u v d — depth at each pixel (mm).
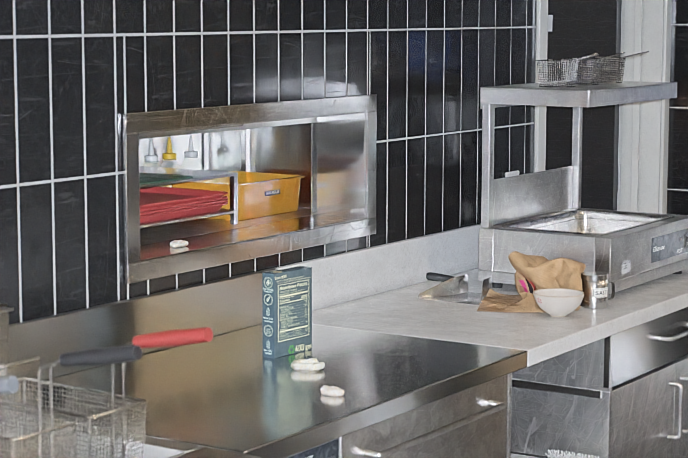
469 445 3789
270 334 3833
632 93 4785
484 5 5135
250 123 4458
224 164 5016
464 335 4107
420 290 4761
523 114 5396
